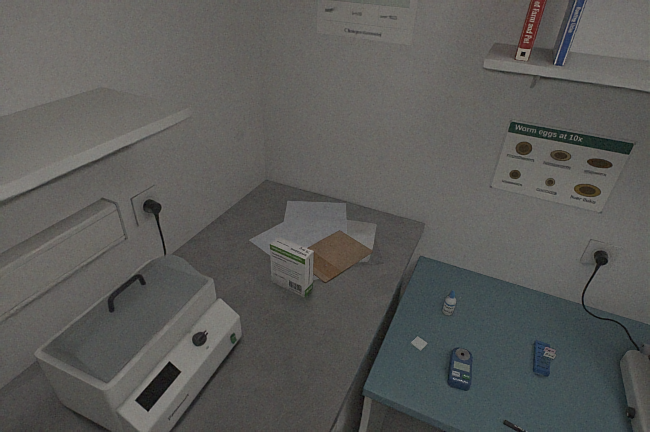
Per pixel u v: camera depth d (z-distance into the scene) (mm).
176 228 1208
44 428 771
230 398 839
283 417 810
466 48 1090
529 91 1077
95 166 902
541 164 1150
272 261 1086
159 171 1083
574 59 918
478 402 1006
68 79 795
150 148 1034
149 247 1125
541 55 939
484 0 1019
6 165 556
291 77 1354
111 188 957
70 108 747
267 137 1519
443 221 1379
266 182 1602
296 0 1220
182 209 1210
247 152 1451
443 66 1137
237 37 1230
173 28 998
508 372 1082
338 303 1075
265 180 1615
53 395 827
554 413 990
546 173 1156
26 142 619
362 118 1318
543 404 1009
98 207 907
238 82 1294
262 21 1299
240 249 1247
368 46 1197
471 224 1340
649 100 977
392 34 1149
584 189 1134
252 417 807
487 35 1054
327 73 1293
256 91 1400
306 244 1277
